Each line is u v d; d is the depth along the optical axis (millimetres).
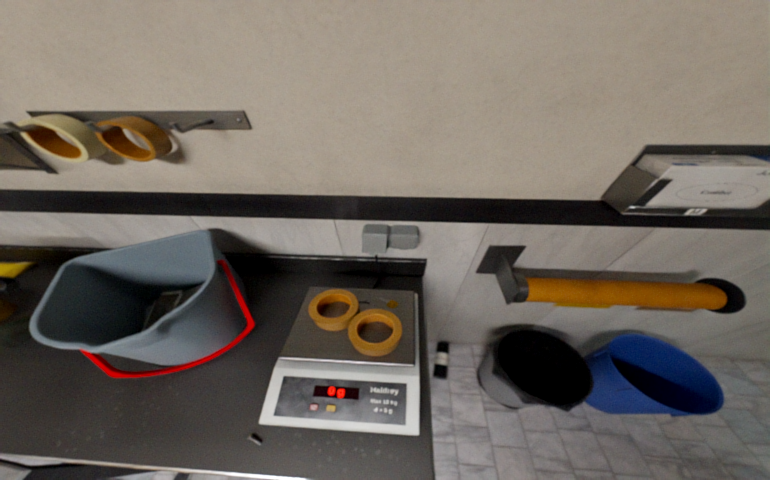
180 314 490
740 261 719
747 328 1069
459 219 650
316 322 559
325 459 469
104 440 496
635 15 331
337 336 565
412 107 440
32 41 395
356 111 451
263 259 824
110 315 616
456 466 1035
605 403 1104
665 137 455
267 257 813
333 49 380
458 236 705
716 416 1165
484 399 1233
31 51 406
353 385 512
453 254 774
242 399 552
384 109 445
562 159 501
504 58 376
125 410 538
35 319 460
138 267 674
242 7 348
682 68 373
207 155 543
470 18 343
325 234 733
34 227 792
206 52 393
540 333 1110
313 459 469
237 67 407
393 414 484
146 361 570
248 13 353
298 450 480
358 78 409
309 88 425
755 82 382
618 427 1136
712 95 399
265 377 589
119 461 470
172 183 613
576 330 1199
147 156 500
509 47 366
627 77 386
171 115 471
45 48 402
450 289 952
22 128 429
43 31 384
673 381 1074
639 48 358
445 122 457
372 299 648
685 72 377
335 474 452
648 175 458
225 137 507
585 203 584
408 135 481
